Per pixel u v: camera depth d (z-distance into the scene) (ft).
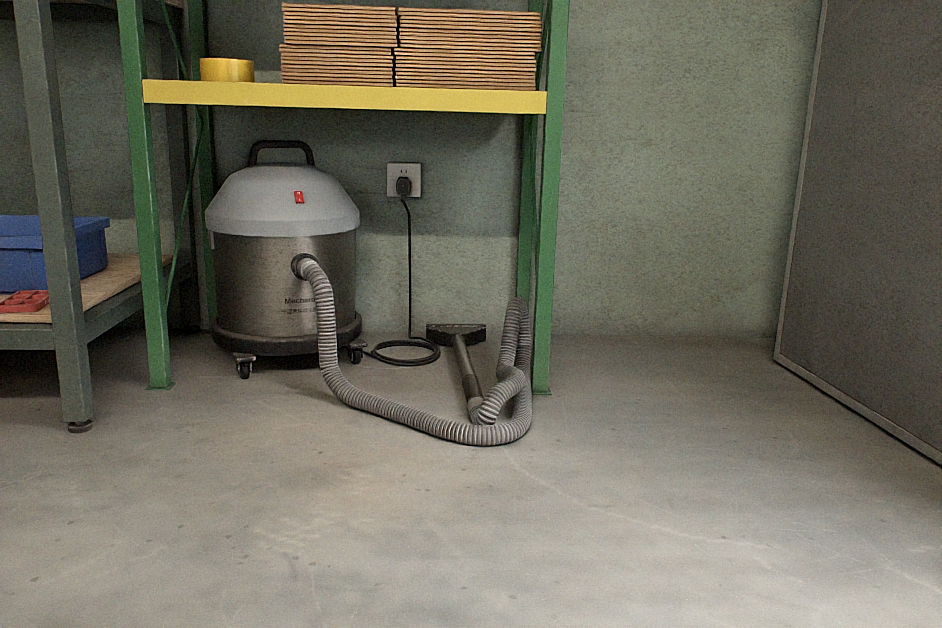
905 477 4.297
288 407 5.043
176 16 5.968
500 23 4.867
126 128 6.270
